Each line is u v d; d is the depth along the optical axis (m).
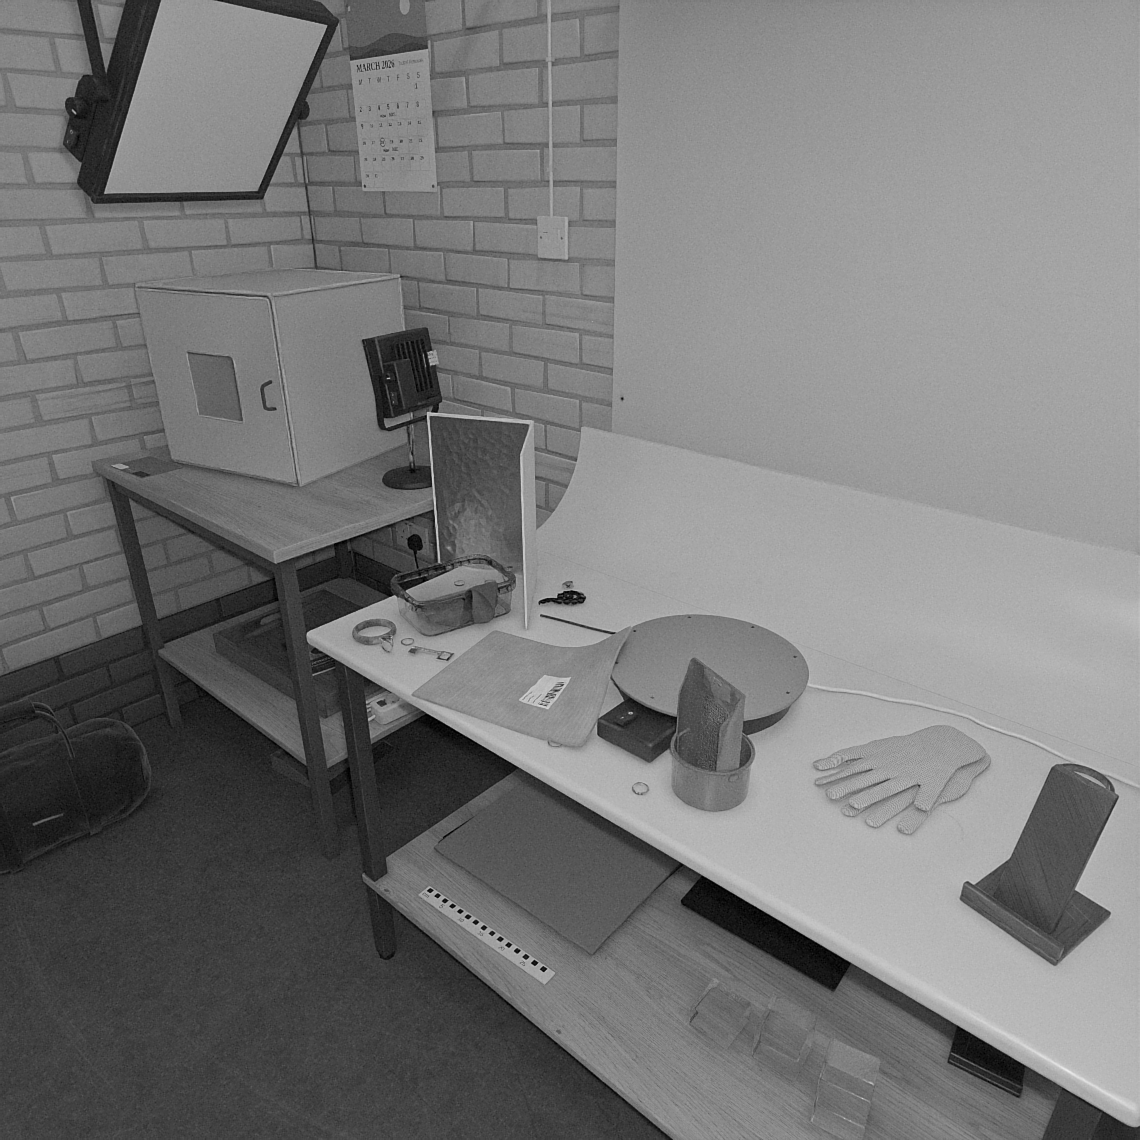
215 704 2.539
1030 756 1.078
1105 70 1.116
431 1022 1.577
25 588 2.112
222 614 2.549
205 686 2.160
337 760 1.896
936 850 0.928
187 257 2.181
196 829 2.049
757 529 1.526
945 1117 1.198
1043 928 0.818
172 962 1.700
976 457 1.383
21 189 1.878
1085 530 1.310
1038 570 1.246
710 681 0.973
